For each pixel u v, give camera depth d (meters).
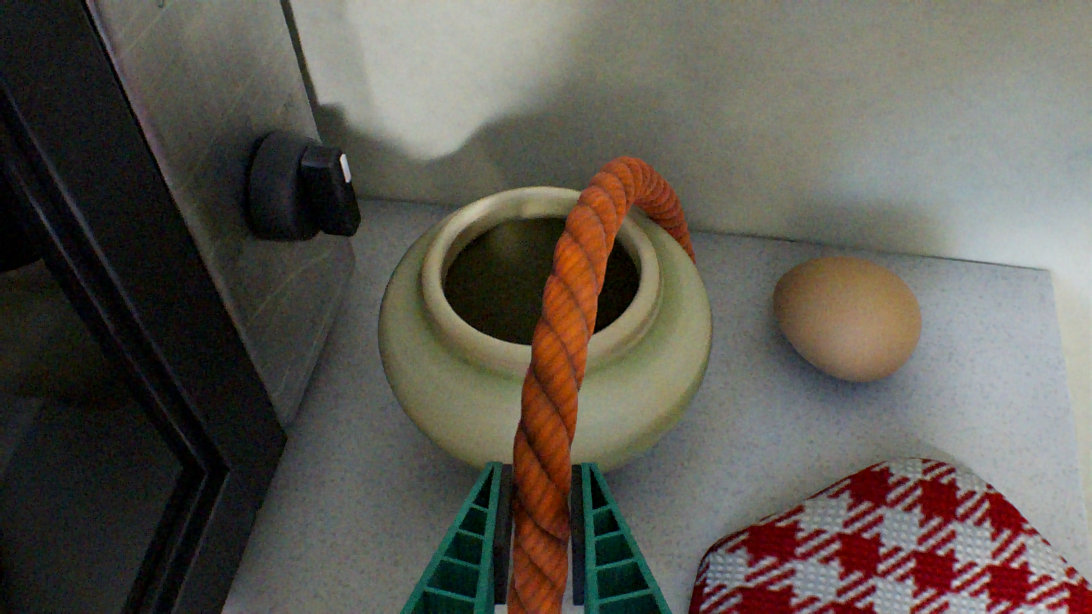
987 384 0.331
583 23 0.319
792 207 0.366
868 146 0.336
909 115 0.321
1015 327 0.346
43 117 0.172
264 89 0.266
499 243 0.324
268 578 0.300
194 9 0.223
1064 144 0.316
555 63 0.335
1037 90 0.302
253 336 0.279
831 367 0.317
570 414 0.186
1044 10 0.279
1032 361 0.336
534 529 0.187
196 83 0.230
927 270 0.365
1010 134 0.318
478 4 0.321
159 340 0.224
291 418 0.313
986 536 0.277
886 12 0.292
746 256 0.374
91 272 0.200
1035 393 0.327
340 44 0.345
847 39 0.303
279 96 0.276
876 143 0.334
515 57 0.336
